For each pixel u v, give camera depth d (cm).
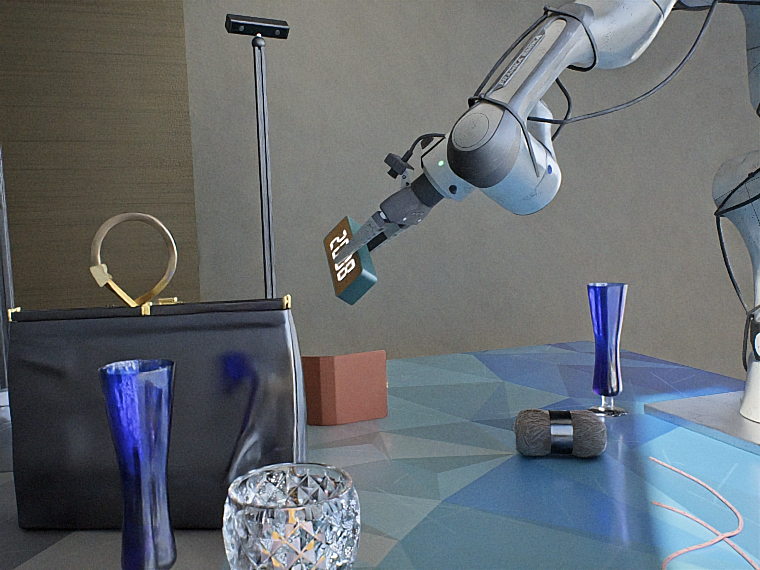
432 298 180.4
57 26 149.7
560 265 190.9
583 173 190.7
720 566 63.8
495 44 179.9
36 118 149.9
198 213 161.3
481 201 182.3
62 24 149.9
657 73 195.1
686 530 70.9
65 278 154.1
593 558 65.7
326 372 109.2
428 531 72.3
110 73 153.4
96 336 75.0
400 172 104.8
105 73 153.1
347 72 169.0
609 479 84.8
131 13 153.7
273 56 163.5
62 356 74.9
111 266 156.7
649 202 197.8
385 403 113.4
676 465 88.8
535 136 94.2
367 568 65.1
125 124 155.2
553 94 186.0
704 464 88.9
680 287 203.3
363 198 172.8
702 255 204.7
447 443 99.8
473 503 78.9
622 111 192.8
